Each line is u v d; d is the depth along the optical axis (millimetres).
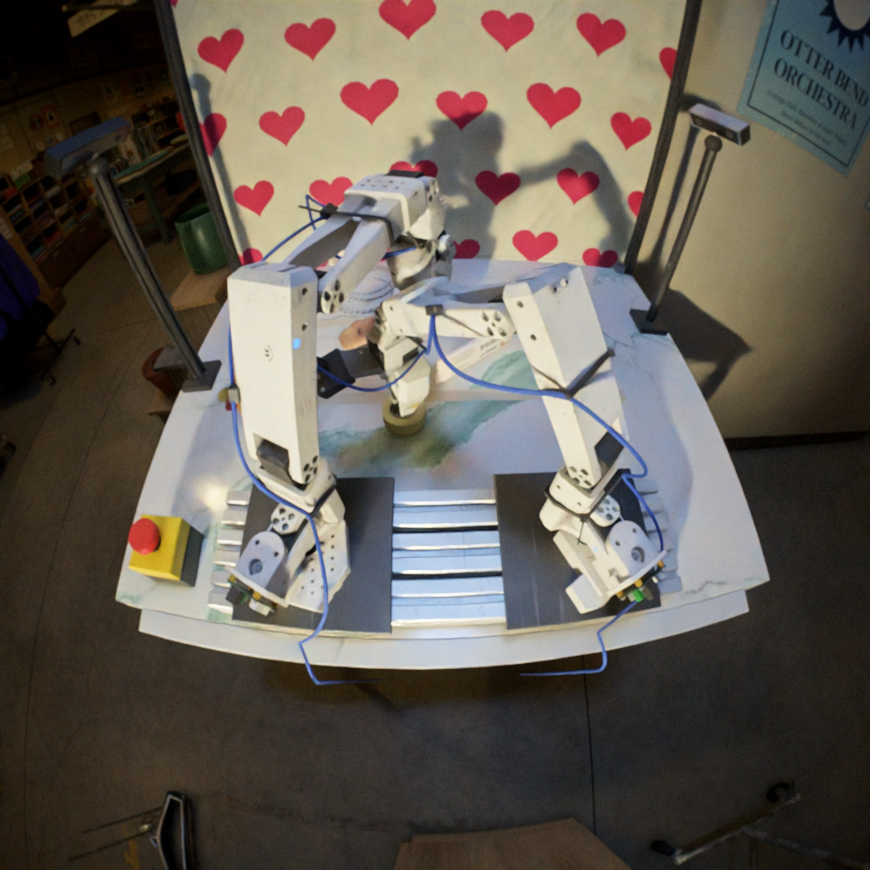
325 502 288
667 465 455
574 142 499
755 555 376
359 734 959
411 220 251
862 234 531
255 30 301
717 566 374
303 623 314
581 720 967
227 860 627
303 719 975
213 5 245
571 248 691
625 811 756
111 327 2187
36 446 1567
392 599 341
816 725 763
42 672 880
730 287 787
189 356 494
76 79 2620
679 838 652
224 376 550
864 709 720
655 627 346
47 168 176
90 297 2553
